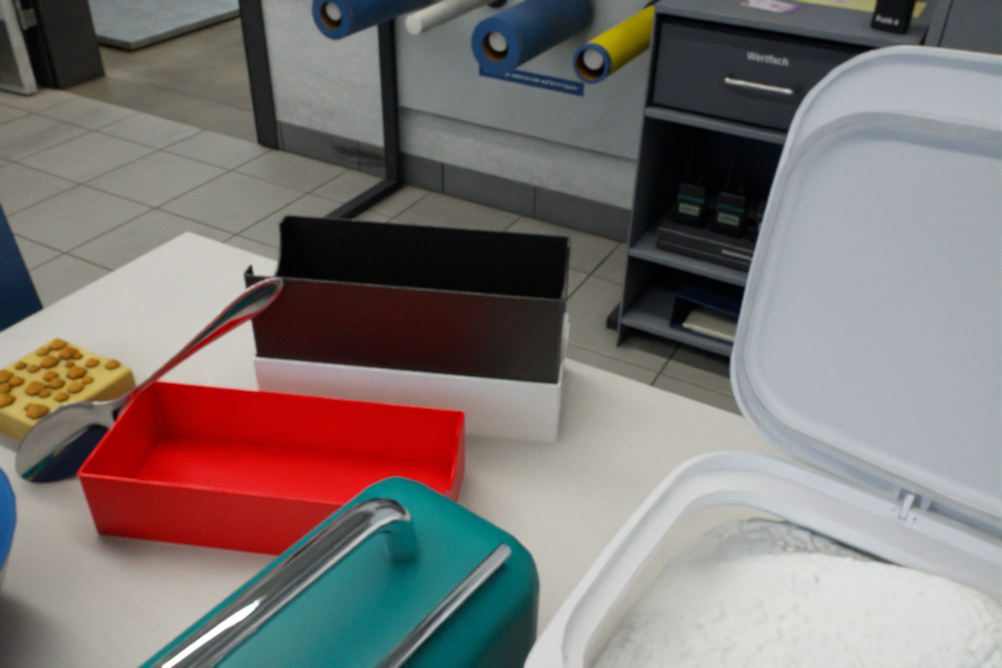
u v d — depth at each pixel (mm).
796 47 1506
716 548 403
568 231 2440
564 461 592
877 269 346
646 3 2021
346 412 567
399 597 306
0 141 2867
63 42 3212
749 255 1753
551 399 585
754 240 1780
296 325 579
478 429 607
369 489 353
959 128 307
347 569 315
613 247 2371
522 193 2473
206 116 3084
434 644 294
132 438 559
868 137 332
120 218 2448
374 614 300
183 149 2845
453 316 561
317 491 561
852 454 368
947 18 1351
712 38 1568
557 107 2262
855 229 346
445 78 2385
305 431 581
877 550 362
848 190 342
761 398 384
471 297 551
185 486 497
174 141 2897
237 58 3613
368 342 580
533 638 346
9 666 456
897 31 1442
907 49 315
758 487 383
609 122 2211
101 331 704
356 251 641
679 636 363
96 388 602
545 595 500
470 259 633
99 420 565
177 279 772
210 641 249
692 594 386
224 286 764
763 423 398
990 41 1316
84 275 2196
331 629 294
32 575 504
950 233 327
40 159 2759
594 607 329
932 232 330
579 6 2021
